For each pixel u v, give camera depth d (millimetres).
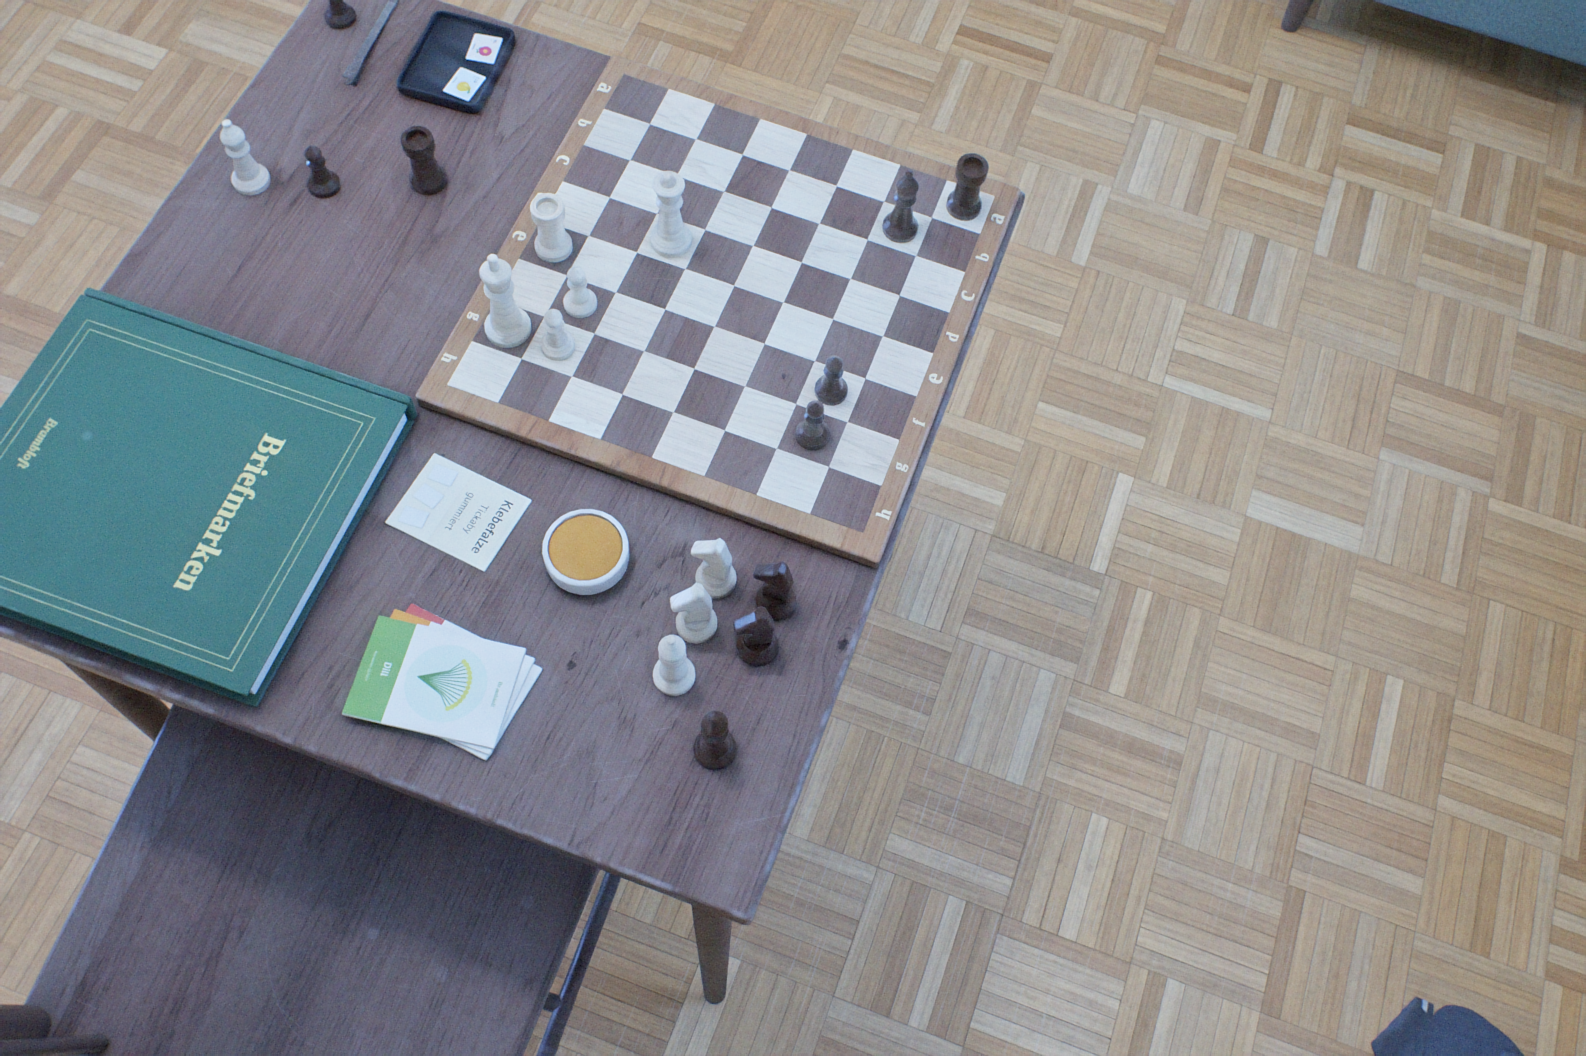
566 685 1079
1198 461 2019
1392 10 2428
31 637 1070
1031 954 1707
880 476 1158
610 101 1310
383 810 1277
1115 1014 1683
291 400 1140
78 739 1749
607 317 1208
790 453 1162
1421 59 2382
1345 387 2088
